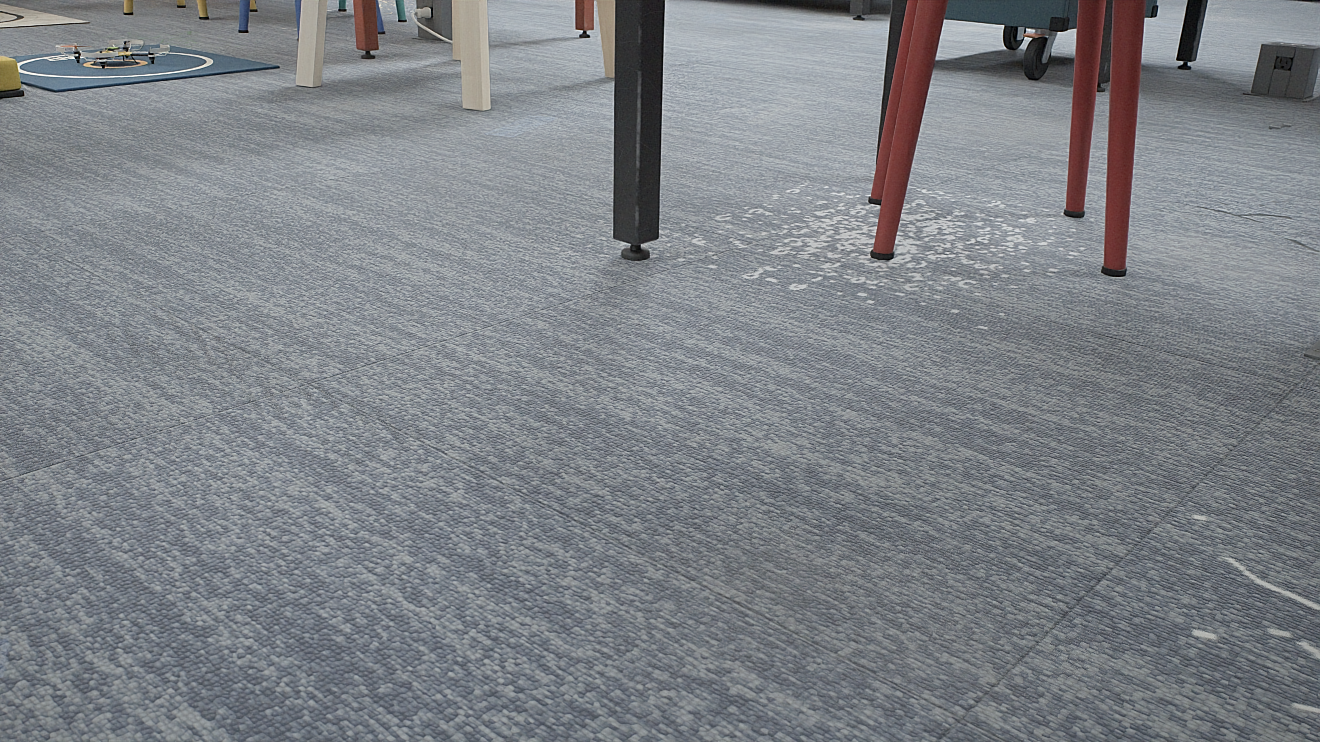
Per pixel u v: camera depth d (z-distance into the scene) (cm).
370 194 155.7
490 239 137.4
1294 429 93.1
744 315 114.9
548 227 142.9
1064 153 193.0
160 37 302.5
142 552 71.8
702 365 102.5
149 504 77.3
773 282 124.9
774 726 58.3
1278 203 164.2
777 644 64.7
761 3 442.2
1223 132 214.7
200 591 68.0
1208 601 69.8
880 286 124.6
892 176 130.7
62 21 327.2
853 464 85.4
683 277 125.7
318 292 118.0
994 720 59.1
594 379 98.9
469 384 97.3
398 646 63.6
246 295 116.6
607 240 138.2
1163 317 117.6
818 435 89.8
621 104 124.7
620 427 90.2
